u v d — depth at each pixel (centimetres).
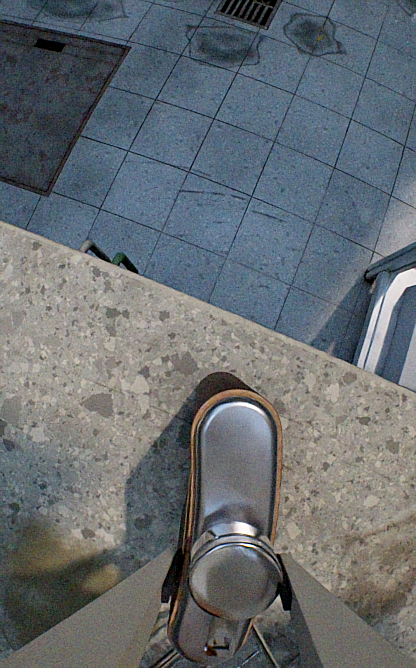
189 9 110.3
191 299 22.0
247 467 10.8
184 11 110.3
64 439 21.4
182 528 17.0
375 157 109.8
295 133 109.6
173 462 21.5
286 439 21.6
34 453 21.4
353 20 111.2
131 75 109.4
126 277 21.8
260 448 10.8
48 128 108.6
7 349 21.5
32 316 21.6
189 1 110.4
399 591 21.5
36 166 108.3
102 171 108.5
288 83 110.0
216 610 9.0
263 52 110.2
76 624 6.2
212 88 109.6
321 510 21.6
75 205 108.1
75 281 21.7
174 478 21.5
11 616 21.1
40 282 21.6
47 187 108.2
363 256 109.0
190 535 11.2
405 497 21.7
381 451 21.7
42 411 21.5
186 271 108.1
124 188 108.4
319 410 21.7
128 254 108.0
